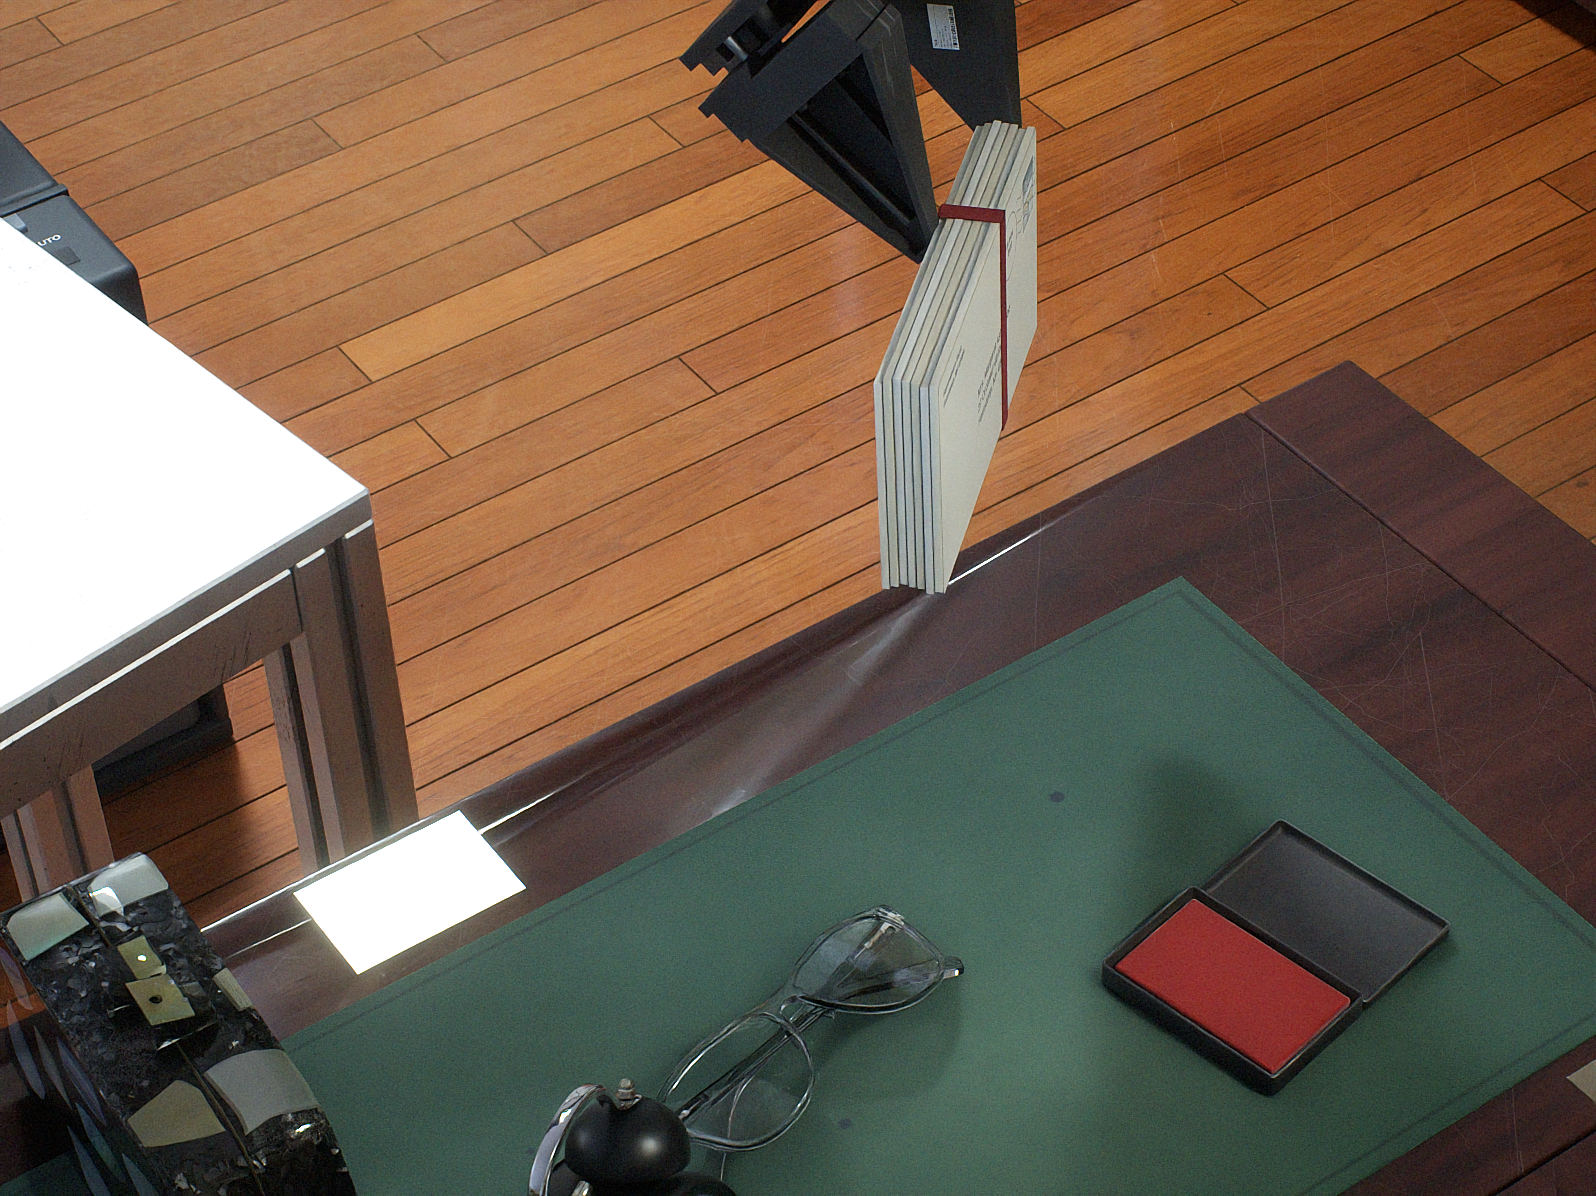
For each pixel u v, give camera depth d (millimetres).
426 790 2358
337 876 1266
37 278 1480
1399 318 2695
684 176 2866
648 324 2723
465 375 2685
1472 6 3007
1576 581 1358
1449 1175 1149
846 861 1262
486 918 1249
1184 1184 1149
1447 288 2720
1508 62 2943
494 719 2406
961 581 1371
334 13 3064
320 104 2961
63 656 1307
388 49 3019
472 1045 1205
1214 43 2980
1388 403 1441
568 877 1262
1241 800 1277
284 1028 1214
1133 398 2635
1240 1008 1191
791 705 1323
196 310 2757
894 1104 1179
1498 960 1216
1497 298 2709
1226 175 2840
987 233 1191
